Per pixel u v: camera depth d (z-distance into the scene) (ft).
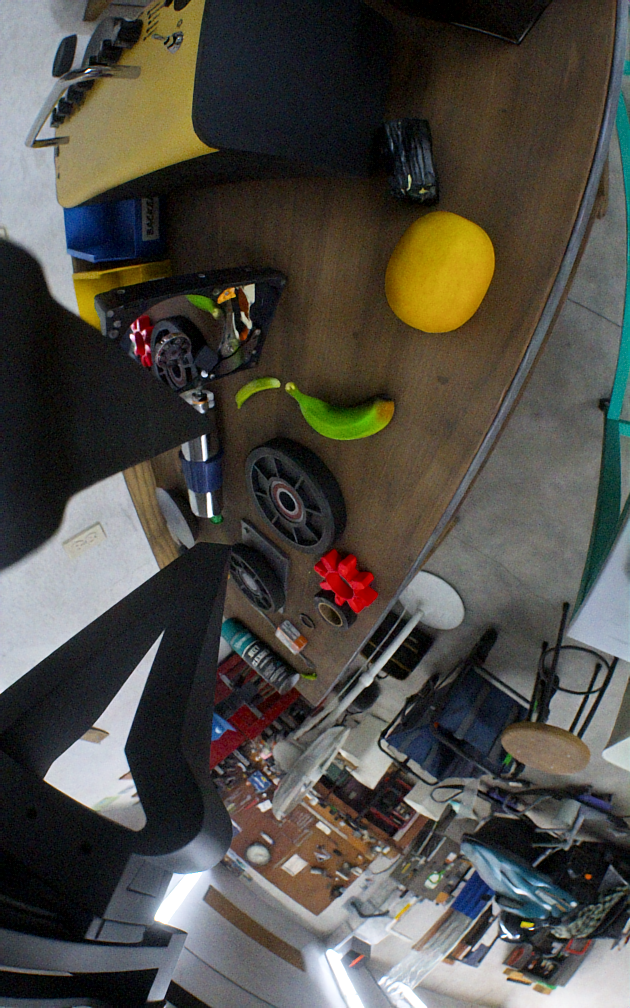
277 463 1.144
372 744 9.269
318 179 0.587
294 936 6.466
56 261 1.204
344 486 1.069
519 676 4.885
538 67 0.194
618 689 3.499
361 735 9.736
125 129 0.317
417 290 0.463
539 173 0.335
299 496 1.134
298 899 8.747
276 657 2.588
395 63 0.316
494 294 0.515
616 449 1.676
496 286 0.504
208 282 0.669
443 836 9.829
